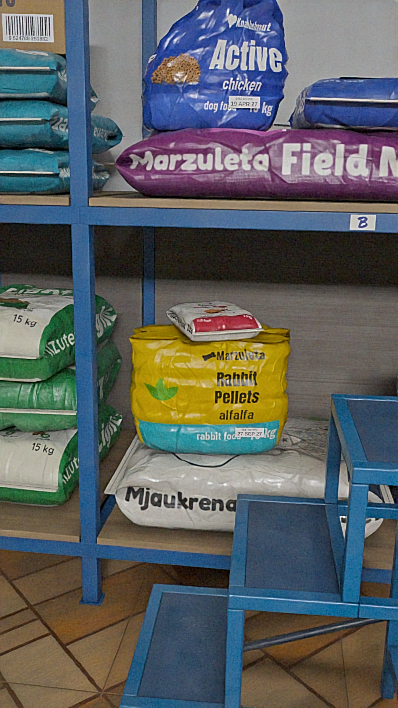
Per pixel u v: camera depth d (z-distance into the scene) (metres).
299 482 1.588
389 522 1.731
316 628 1.379
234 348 1.604
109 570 1.832
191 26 1.466
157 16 2.155
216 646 1.222
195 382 1.608
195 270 2.174
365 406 1.202
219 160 1.416
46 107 1.504
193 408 1.632
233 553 1.121
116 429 2.160
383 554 1.582
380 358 2.165
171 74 1.469
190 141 1.414
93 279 1.505
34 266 2.241
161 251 2.173
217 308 1.643
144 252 2.188
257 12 1.456
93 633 1.578
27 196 1.448
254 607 1.010
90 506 1.618
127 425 2.340
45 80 1.456
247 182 1.412
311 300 2.148
